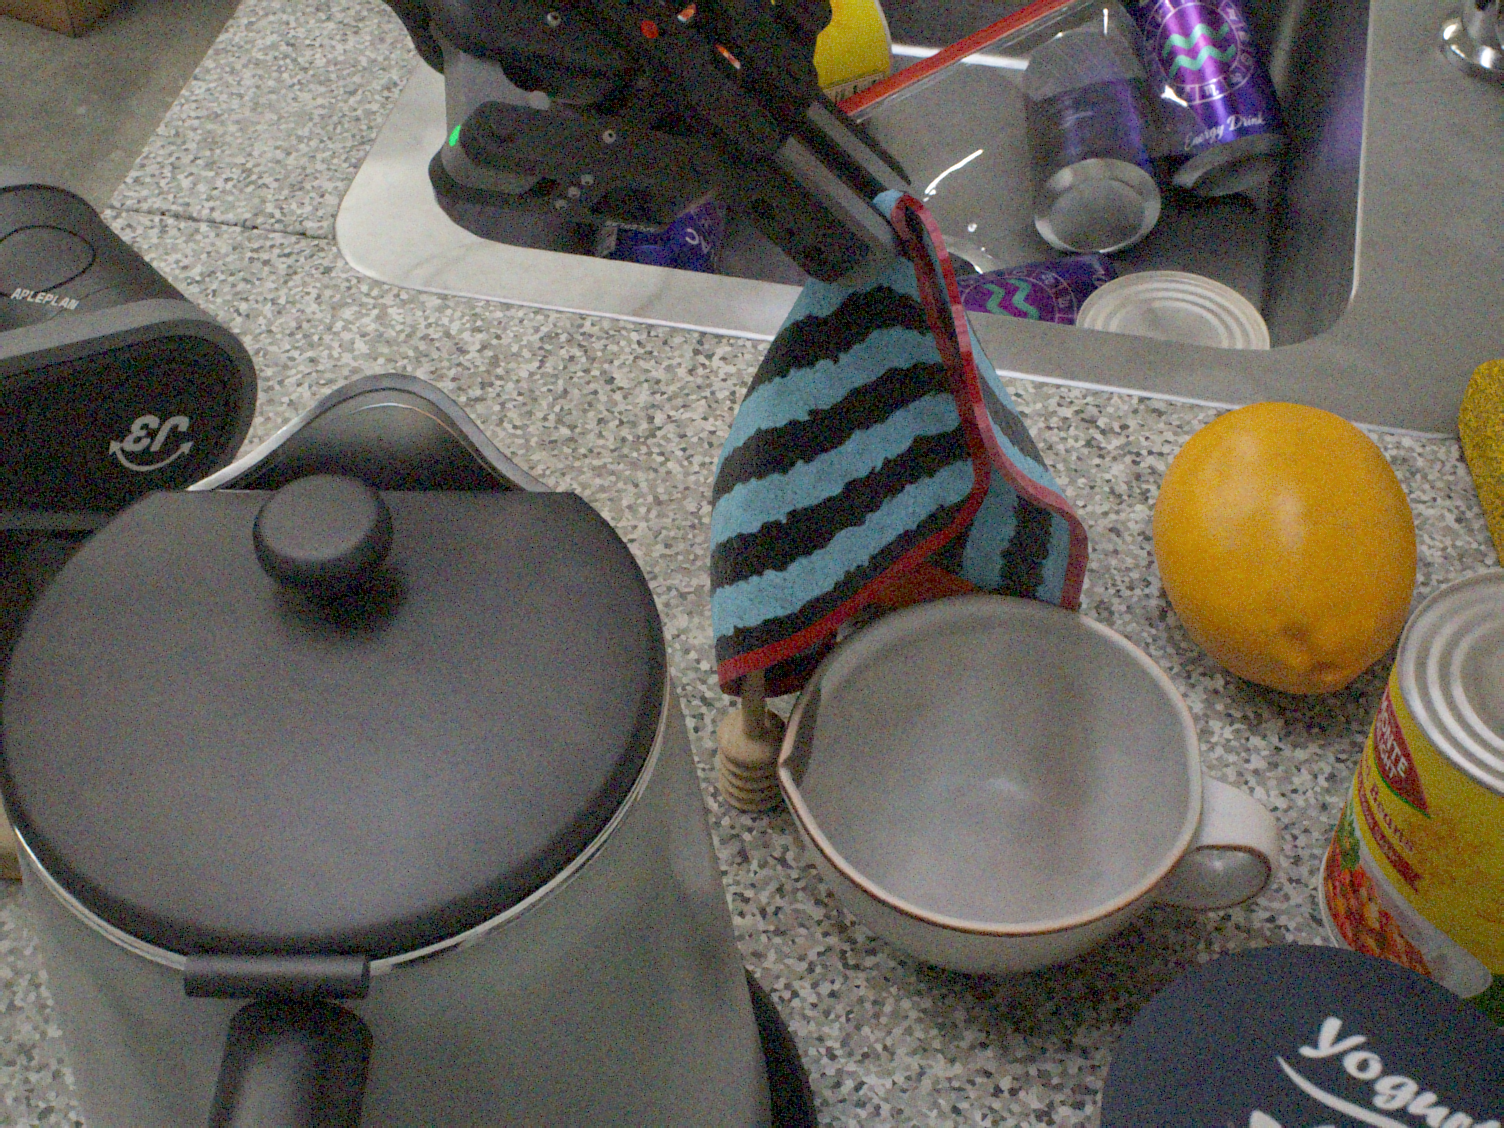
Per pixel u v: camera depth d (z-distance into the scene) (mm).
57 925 364
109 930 346
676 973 401
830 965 582
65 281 518
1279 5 1074
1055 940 521
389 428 433
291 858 343
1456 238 778
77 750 358
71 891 346
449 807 349
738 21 477
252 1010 345
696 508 696
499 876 344
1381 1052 496
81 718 362
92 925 348
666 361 743
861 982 579
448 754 355
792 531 529
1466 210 789
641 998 390
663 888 385
